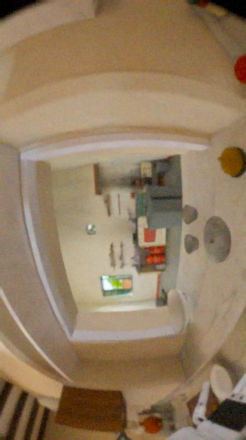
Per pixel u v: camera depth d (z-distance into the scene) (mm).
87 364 602
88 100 195
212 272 419
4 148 270
